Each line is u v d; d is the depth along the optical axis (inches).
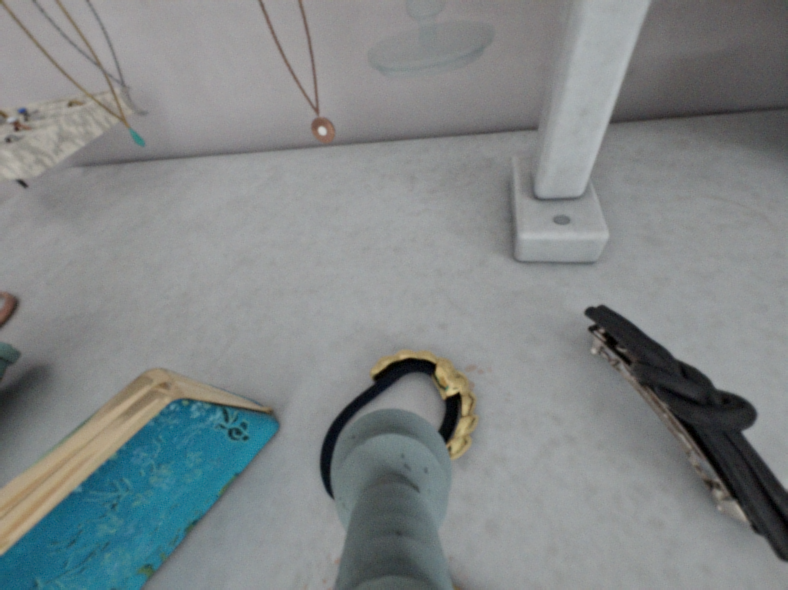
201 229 10.56
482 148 10.65
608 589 3.77
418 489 2.59
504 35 9.64
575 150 6.07
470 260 7.52
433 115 11.86
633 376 4.87
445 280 7.27
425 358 5.60
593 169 8.88
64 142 10.34
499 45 9.86
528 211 6.96
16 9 11.92
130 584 4.28
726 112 10.01
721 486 4.10
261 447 5.39
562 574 3.92
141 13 11.17
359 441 3.13
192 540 4.87
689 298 5.93
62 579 3.49
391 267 7.84
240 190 11.82
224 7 10.54
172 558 4.76
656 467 4.42
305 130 13.36
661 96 10.03
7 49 13.23
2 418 7.02
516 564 4.05
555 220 6.58
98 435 3.62
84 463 3.44
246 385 6.44
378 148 11.98
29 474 3.46
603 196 8.11
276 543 4.65
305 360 6.57
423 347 6.27
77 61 13.02
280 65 11.58
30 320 9.08
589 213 6.59
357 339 6.67
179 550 4.81
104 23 11.67
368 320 6.93
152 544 4.30
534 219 6.77
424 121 12.09
